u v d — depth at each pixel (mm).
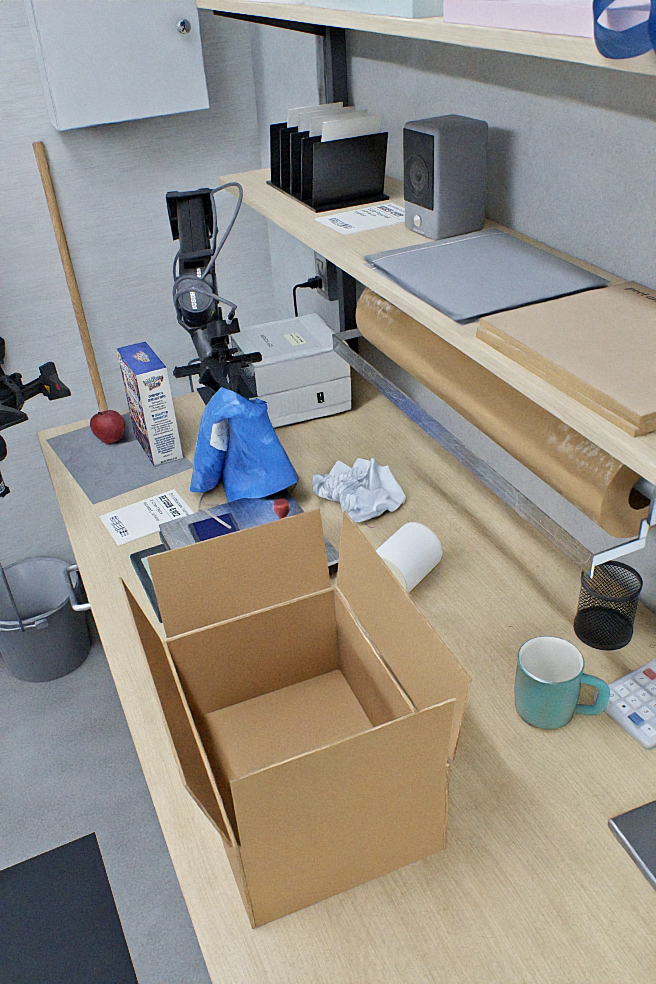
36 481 2448
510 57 1182
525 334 893
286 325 1777
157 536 1448
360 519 1446
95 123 1893
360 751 757
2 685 2402
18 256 2116
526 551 1353
